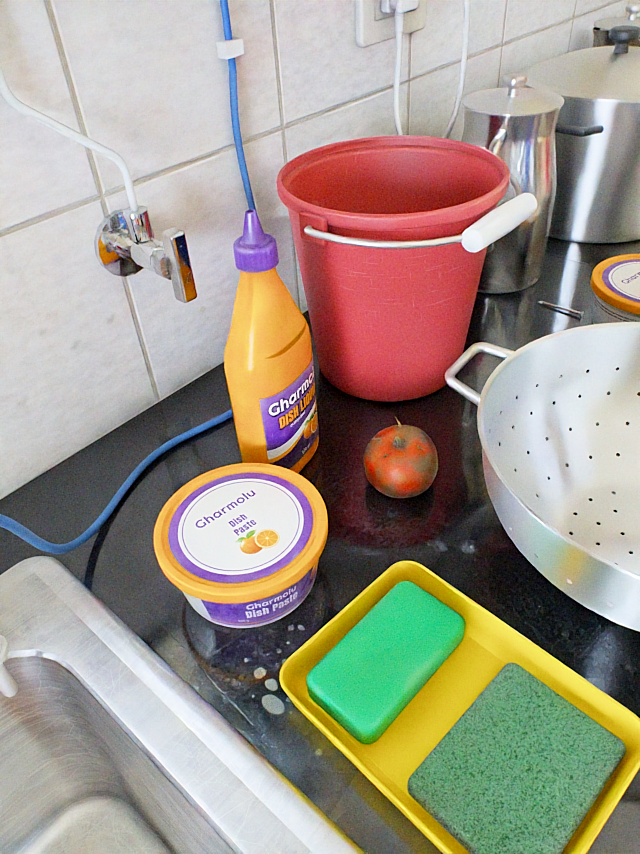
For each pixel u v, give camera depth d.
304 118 0.624
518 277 0.735
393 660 0.387
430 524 0.493
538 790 0.337
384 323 0.540
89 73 0.456
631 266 0.676
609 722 0.366
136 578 0.470
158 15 0.477
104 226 0.505
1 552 0.496
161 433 0.593
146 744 0.377
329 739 0.369
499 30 0.810
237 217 0.611
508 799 0.334
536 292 0.747
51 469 0.564
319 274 0.537
